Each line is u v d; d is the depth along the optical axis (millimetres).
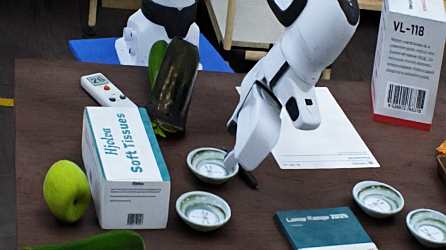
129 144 2077
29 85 2379
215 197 2088
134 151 2060
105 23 4756
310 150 2334
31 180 2089
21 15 4699
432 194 2265
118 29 4727
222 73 2557
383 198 2203
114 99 2333
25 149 2172
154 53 2464
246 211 2114
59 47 4514
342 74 4702
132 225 2008
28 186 2071
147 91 2435
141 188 1989
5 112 4039
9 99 4117
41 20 4689
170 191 2131
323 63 2033
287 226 2077
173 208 2086
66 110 2317
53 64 2471
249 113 2101
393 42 2426
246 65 4634
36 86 2380
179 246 1991
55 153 2177
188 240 2010
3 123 3975
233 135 2197
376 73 2508
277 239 2055
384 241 2101
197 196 2089
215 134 2330
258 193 2171
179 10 2551
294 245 2034
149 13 2562
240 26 4455
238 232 2054
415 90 2454
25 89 2362
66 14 4771
